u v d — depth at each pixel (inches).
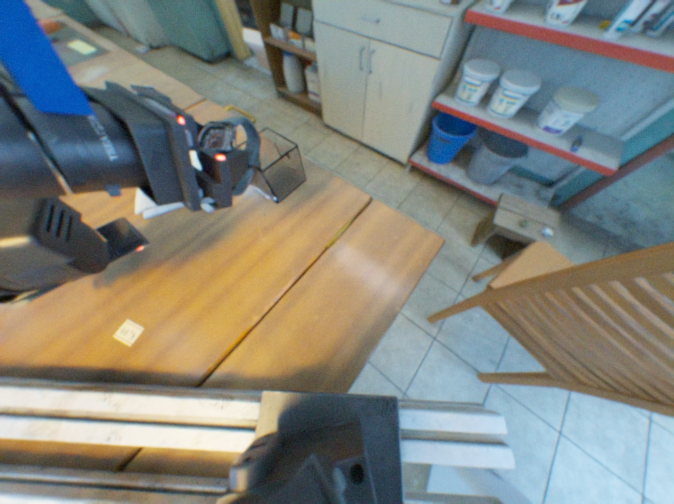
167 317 10.59
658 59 26.94
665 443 35.06
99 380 9.35
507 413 37.06
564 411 37.21
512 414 36.99
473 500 7.30
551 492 32.51
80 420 7.51
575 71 38.53
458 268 49.83
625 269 13.85
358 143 71.13
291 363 9.60
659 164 65.40
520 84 38.34
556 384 27.16
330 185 14.64
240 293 11.13
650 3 27.95
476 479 26.65
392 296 11.00
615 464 33.92
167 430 7.30
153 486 7.33
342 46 49.74
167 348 9.93
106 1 101.85
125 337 10.12
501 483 30.63
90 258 7.11
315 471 3.91
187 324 10.42
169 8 83.88
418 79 44.59
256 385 9.22
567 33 29.83
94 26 117.99
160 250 12.36
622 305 15.31
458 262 50.55
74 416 7.72
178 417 7.68
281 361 9.64
